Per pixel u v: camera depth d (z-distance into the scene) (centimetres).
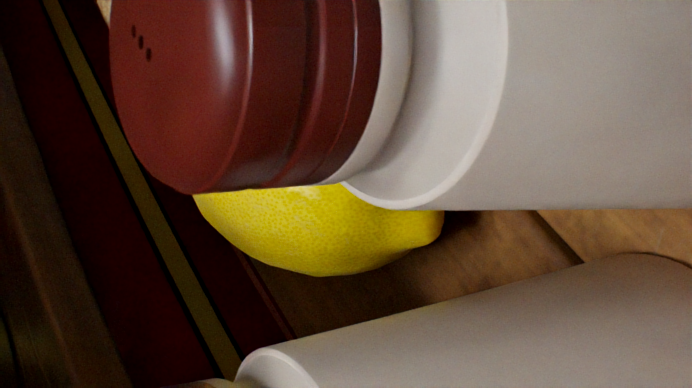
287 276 33.0
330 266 22.0
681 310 16.0
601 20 9.4
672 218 17.7
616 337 15.2
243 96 8.4
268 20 8.2
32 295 37.3
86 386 32.4
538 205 11.4
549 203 11.3
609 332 15.2
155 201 44.0
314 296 31.4
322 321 31.1
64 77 51.2
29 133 44.2
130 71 10.0
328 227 21.0
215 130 8.6
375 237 21.4
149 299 38.6
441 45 9.3
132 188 44.4
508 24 9.0
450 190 10.2
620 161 10.5
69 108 48.8
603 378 14.6
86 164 45.1
